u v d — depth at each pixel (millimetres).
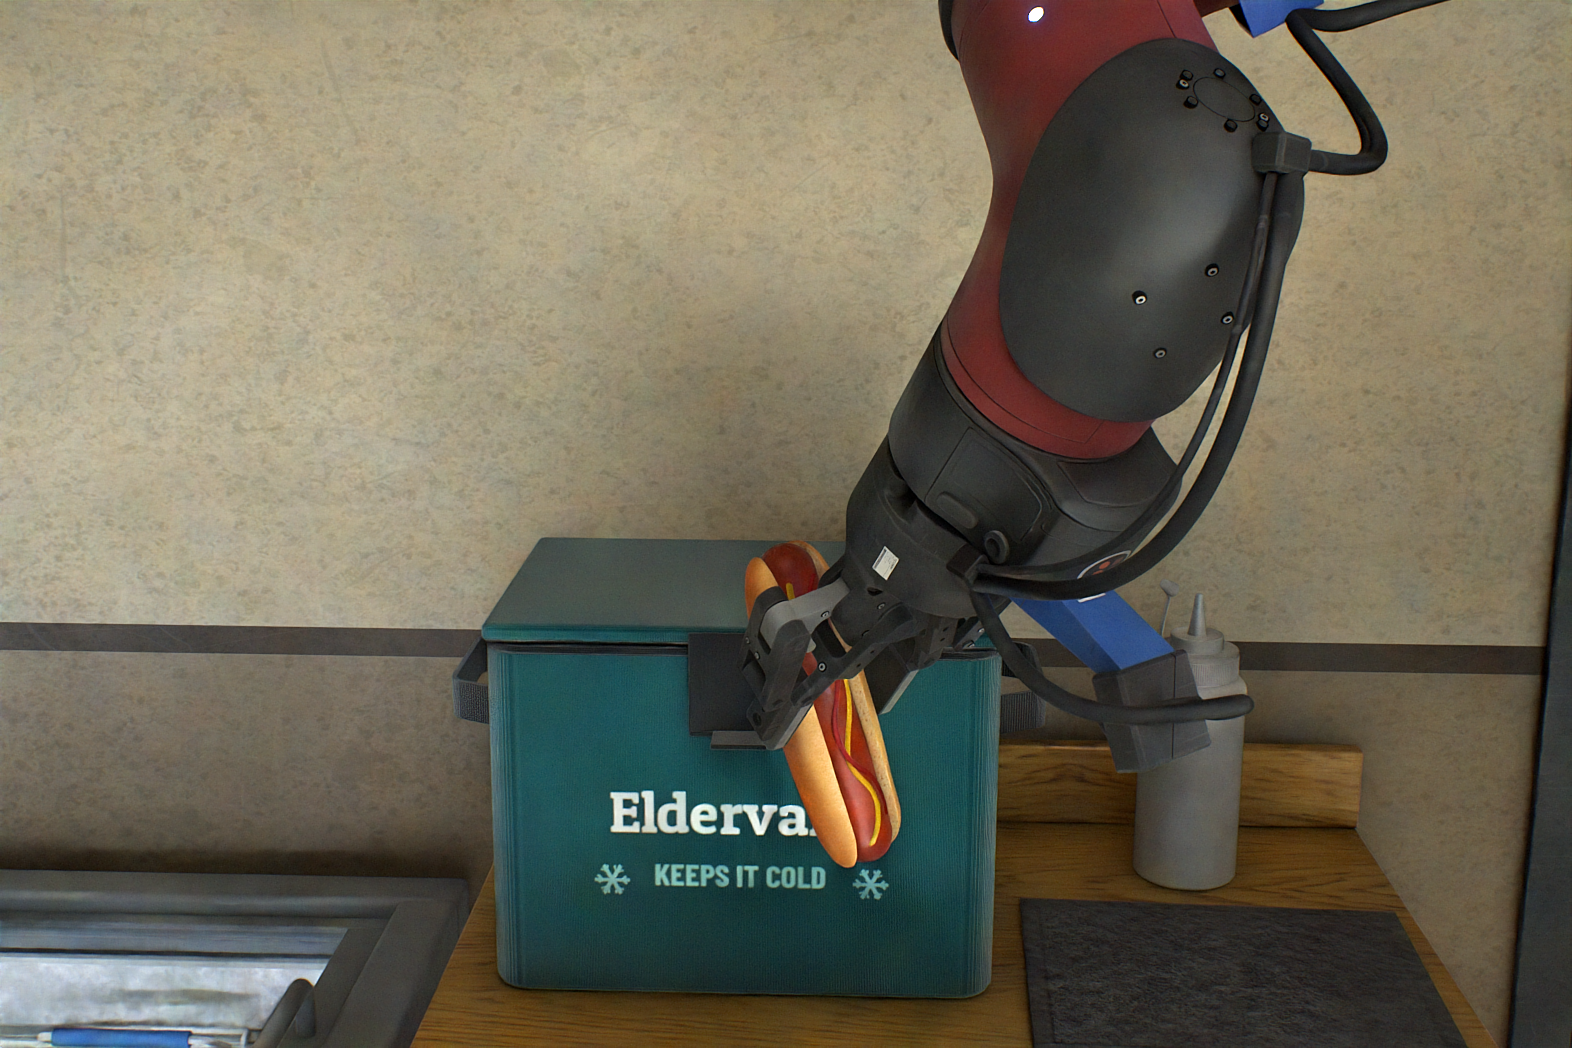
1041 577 678
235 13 1326
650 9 1316
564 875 1124
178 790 1460
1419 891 1442
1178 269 597
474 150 1342
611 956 1135
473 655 1220
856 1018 1115
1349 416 1362
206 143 1348
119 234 1365
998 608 824
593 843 1119
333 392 1385
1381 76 1308
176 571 1421
